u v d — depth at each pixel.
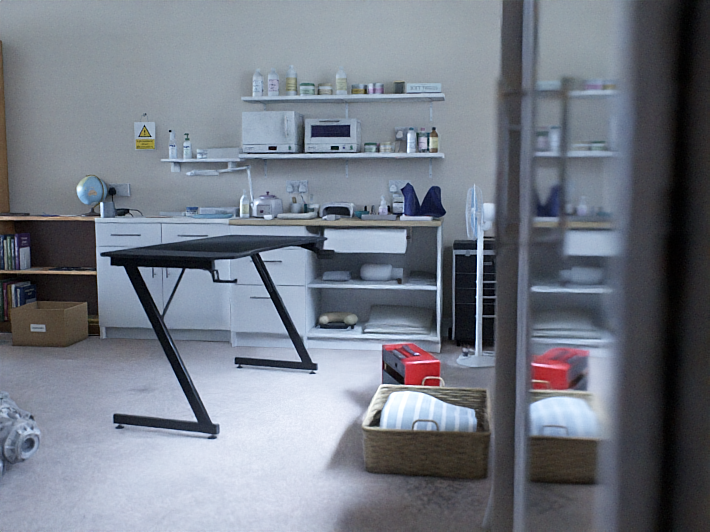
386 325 4.881
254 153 5.131
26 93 5.475
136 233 5.003
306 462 2.868
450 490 2.605
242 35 5.217
